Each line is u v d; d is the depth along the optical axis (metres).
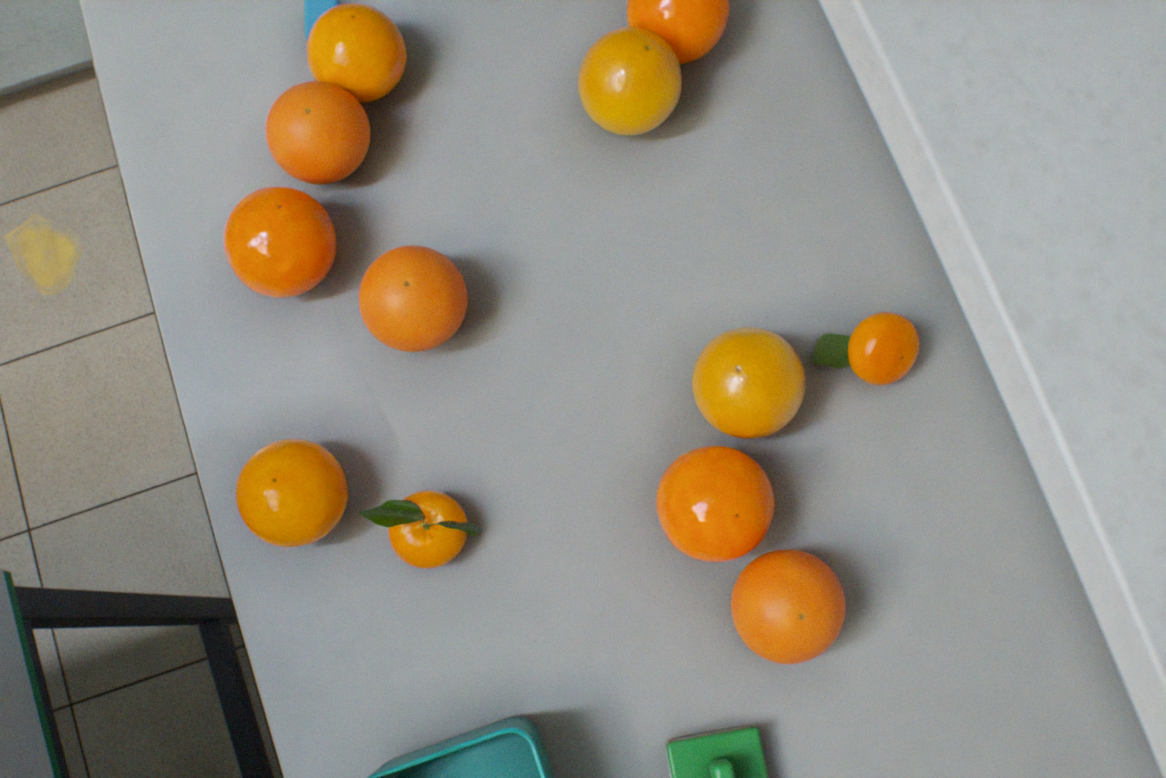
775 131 0.751
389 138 0.743
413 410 0.698
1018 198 0.277
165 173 0.734
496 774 0.643
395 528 0.646
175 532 1.565
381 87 0.710
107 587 1.544
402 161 0.739
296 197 0.658
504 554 0.678
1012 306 0.270
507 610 0.670
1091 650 0.671
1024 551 0.685
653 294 0.720
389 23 0.701
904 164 0.296
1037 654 0.670
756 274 0.725
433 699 0.656
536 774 0.643
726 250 0.729
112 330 1.635
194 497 1.578
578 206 0.734
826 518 0.688
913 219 0.738
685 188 0.739
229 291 0.715
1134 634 0.255
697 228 0.732
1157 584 0.254
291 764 0.645
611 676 0.662
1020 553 0.685
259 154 0.739
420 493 0.656
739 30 0.769
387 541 0.678
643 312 0.717
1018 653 0.670
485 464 0.691
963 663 0.668
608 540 0.682
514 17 0.768
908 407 0.706
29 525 1.562
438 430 0.696
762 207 0.737
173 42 0.759
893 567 0.681
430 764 0.643
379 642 0.664
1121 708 0.663
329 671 0.659
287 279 0.659
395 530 0.645
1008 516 0.690
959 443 0.701
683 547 0.629
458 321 0.667
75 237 1.670
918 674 0.666
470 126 0.747
